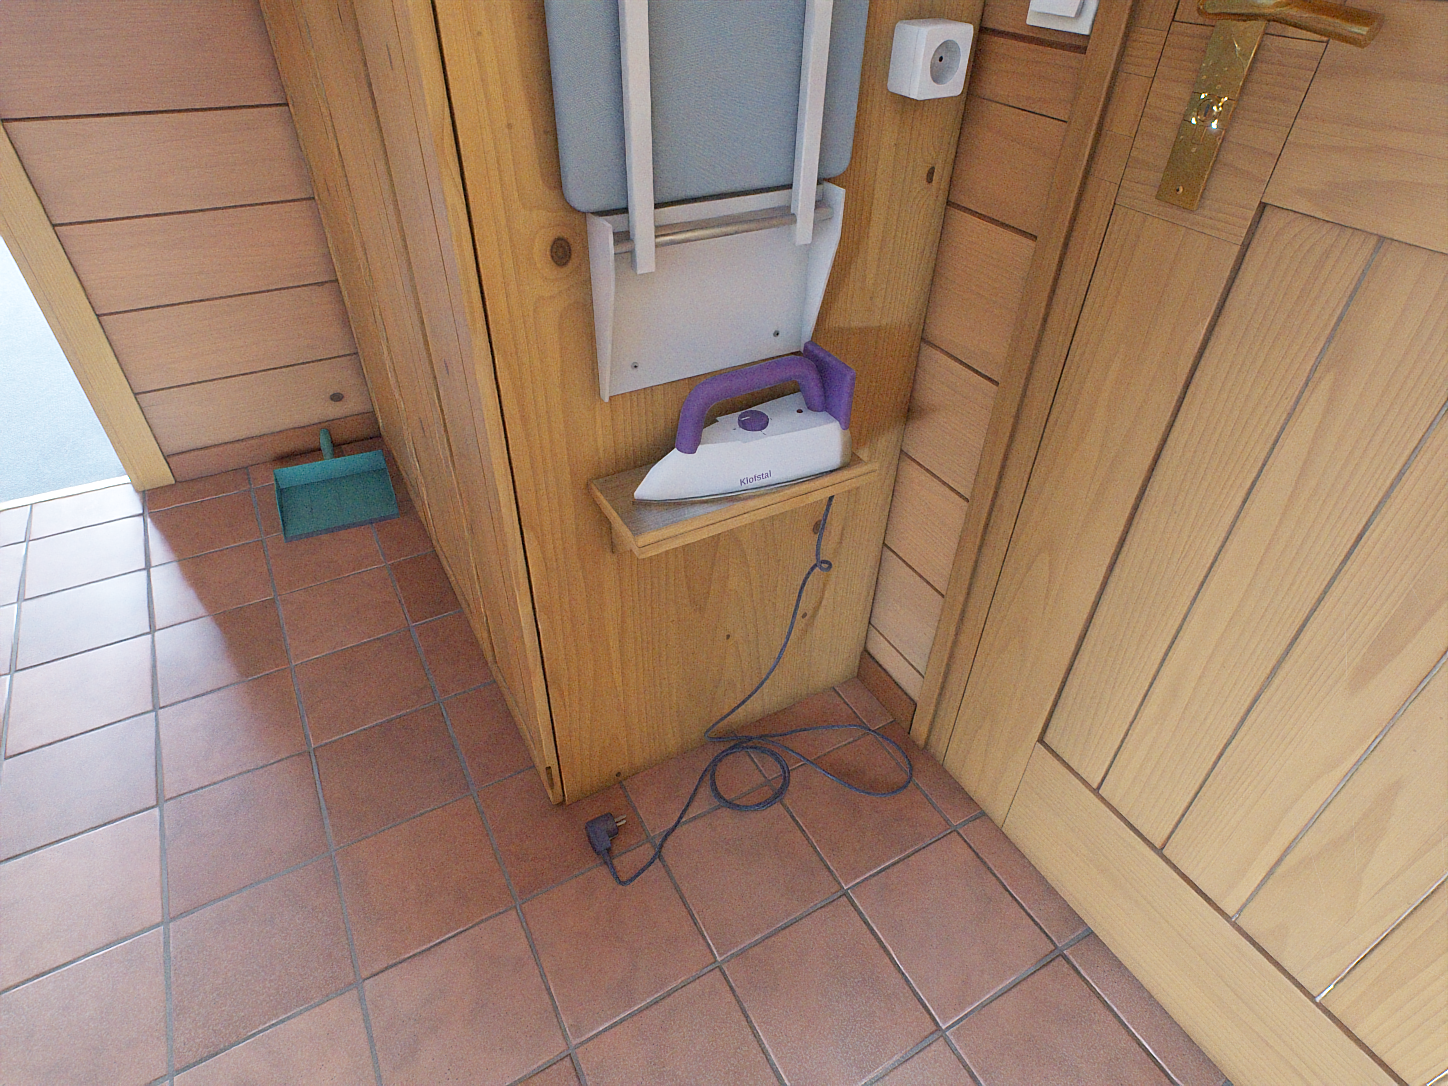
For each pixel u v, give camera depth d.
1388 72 0.595
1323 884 0.828
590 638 1.096
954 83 0.847
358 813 1.260
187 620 1.569
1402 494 0.668
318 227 1.773
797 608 1.184
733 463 0.907
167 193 1.617
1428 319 0.621
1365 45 0.558
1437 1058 0.784
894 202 0.950
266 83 1.600
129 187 1.585
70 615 1.573
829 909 1.160
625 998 1.063
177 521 1.801
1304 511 0.736
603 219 0.754
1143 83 0.747
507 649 1.223
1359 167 0.624
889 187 0.935
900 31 0.826
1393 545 0.684
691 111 0.745
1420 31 0.574
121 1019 1.037
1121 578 0.928
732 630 1.240
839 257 0.954
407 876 1.183
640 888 1.176
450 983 1.072
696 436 0.885
